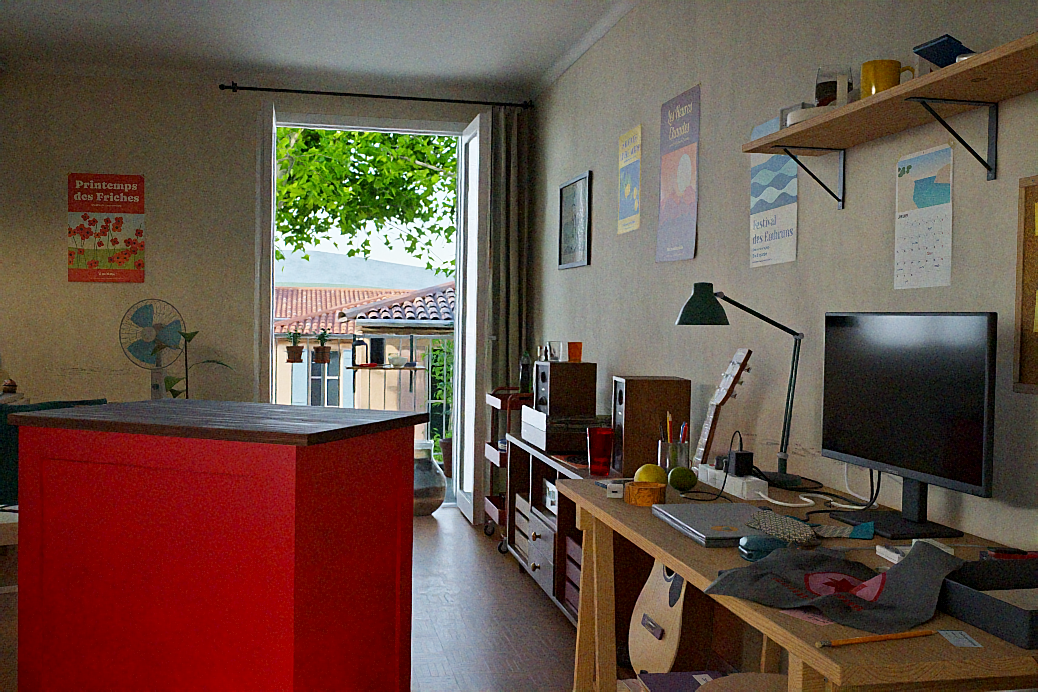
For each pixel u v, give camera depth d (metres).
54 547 2.500
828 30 2.663
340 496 2.431
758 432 3.044
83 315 5.709
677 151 3.730
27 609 2.522
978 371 1.794
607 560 2.392
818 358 2.695
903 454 2.001
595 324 4.755
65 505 2.484
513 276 5.943
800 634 1.331
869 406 2.116
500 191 6.018
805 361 2.764
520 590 4.306
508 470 4.634
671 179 3.788
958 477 1.842
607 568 2.390
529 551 4.152
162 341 5.445
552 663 3.404
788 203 2.868
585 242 4.918
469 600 4.141
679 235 3.695
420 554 4.923
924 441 1.938
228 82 5.828
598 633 2.367
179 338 5.444
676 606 2.821
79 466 2.466
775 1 2.966
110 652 2.442
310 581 2.298
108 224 5.721
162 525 2.379
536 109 6.024
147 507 2.394
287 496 2.240
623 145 4.365
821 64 2.697
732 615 3.211
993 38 2.023
